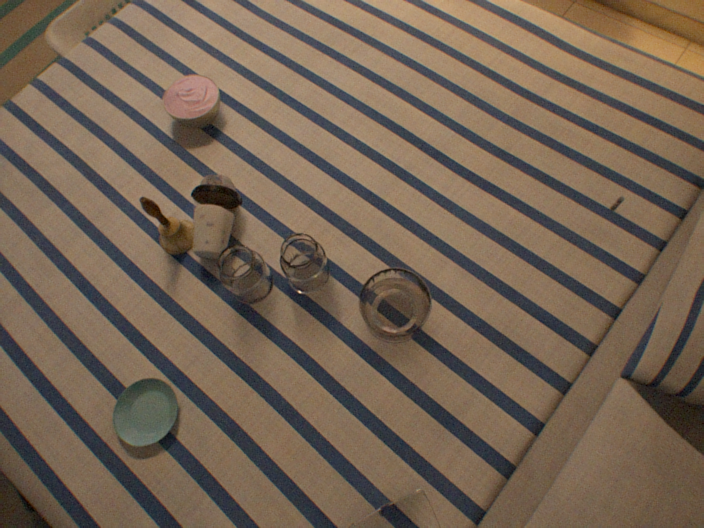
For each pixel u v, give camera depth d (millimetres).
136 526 780
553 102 1053
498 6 1169
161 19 1251
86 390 878
